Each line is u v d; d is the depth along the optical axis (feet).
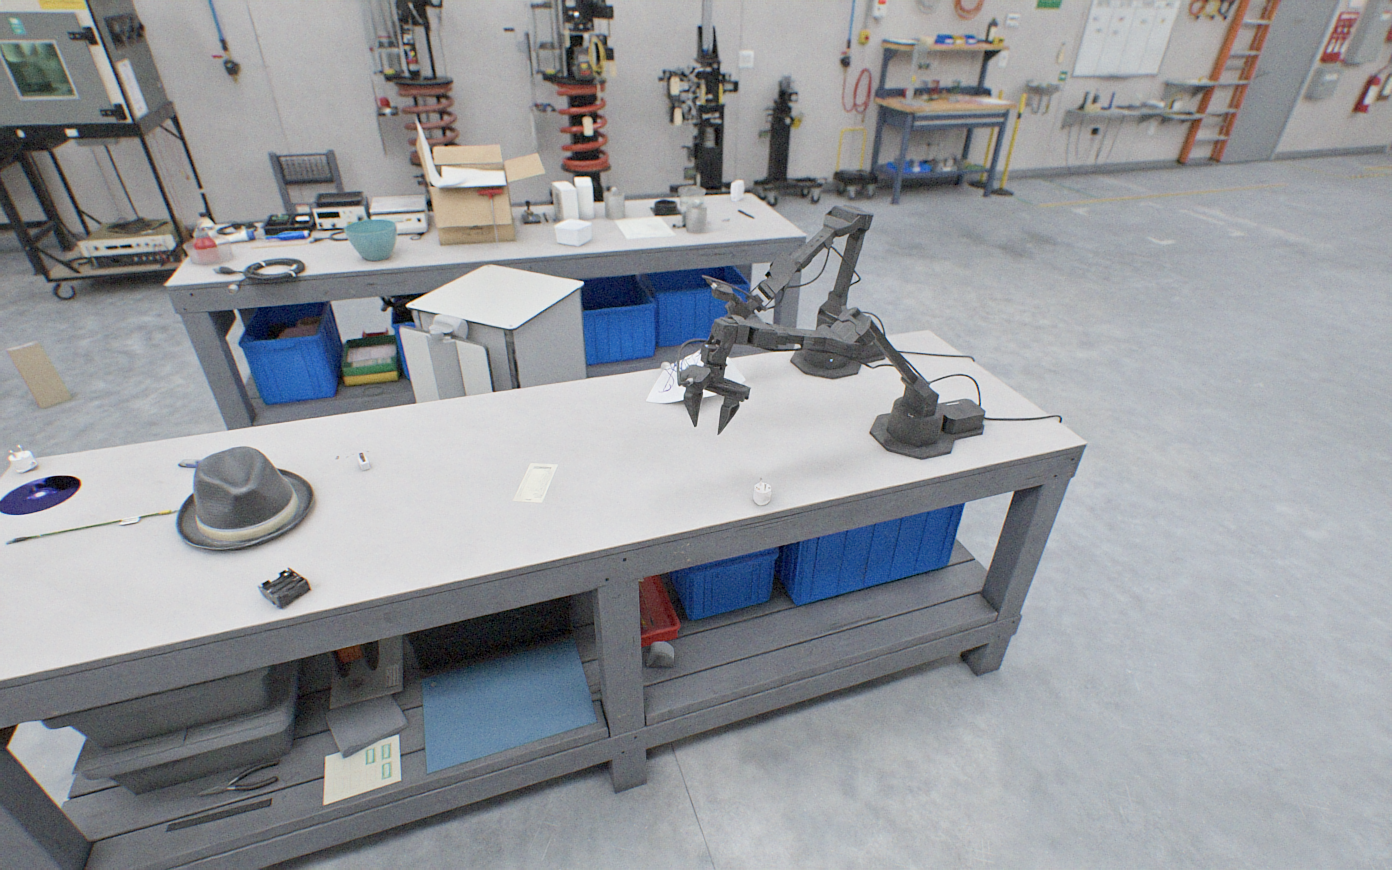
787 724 6.945
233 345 13.255
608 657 5.333
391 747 5.589
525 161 10.109
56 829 4.616
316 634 4.309
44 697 3.910
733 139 21.541
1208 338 14.744
